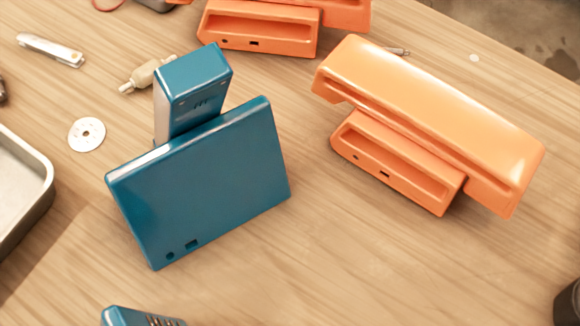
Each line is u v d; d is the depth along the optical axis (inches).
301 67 23.87
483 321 18.83
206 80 14.68
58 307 18.62
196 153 17.66
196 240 19.68
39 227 20.03
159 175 17.35
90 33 24.58
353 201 20.94
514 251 20.11
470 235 20.39
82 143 21.69
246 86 23.32
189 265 19.57
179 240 19.17
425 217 20.70
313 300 19.10
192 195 18.45
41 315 18.44
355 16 22.26
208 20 23.49
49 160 21.40
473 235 20.39
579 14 70.30
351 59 19.66
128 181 16.86
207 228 19.56
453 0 70.17
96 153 21.61
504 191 18.22
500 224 20.63
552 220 20.75
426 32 25.08
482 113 18.65
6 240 18.62
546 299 19.22
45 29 24.68
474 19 68.70
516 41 67.23
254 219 20.49
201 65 14.74
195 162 17.82
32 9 25.30
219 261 19.68
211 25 23.47
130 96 22.94
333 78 19.45
